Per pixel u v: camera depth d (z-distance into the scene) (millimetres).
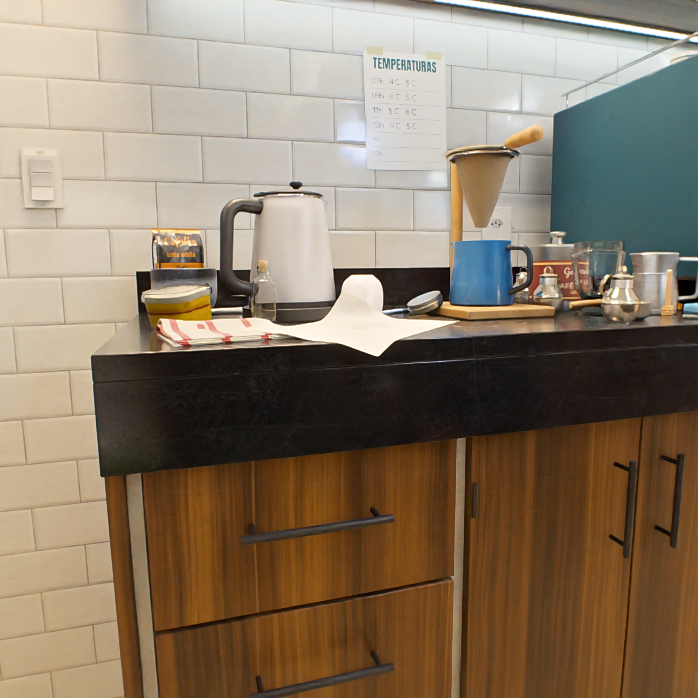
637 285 986
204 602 673
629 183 1127
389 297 1325
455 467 753
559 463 803
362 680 754
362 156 1286
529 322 857
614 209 1171
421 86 1302
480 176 953
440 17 1296
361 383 663
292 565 701
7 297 1109
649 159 1074
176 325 733
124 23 1106
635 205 1115
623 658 900
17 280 1110
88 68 1098
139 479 652
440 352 688
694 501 895
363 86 1265
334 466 700
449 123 1338
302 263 909
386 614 751
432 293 1015
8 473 1152
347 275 1288
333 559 717
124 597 643
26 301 1120
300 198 907
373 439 677
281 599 703
